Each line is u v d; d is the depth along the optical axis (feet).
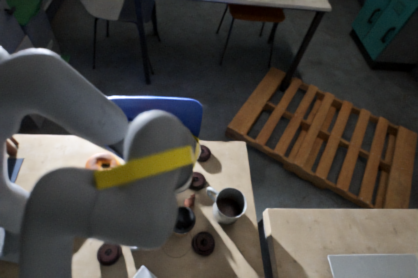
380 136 5.851
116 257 1.996
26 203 0.880
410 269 1.990
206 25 8.344
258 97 6.162
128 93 6.266
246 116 5.768
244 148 2.786
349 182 5.054
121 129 1.399
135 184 0.861
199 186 2.416
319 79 7.359
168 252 2.104
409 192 5.069
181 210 1.975
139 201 0.856
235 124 5.599
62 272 1.038
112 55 7.010
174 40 7.697
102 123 1.281
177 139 0.923
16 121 1.068
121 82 6.456
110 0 5.974
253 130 6.013
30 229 0.868
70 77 1.066
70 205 0.850
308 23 9.100
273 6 4.809
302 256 2.076
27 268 0.906
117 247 2.039
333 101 6.556
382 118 6.198
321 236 2.187
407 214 2.394
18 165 2.388
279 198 5.082
